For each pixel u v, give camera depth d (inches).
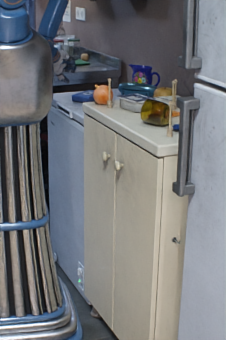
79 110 96.69
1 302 80.54
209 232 56.40
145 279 75.32
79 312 100.25
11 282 81.06
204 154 55.59
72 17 161.96
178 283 75.23
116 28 135.82
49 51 72.22
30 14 198.70
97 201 87.93
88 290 96.97
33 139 75.87
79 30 158.13
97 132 84.55
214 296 56.78
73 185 100.99
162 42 116.39
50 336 81.94
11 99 71.20
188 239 60.43
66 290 93.48
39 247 80.04
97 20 145.71
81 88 161.98
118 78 138.34
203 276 58.38
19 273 80.08
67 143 101.25
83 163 95.02
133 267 78.45
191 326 61.85
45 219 79.54
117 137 78.15
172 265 73.85
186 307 62.46
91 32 150.35
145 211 72.92
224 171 52.75
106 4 139.35
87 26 152.40
